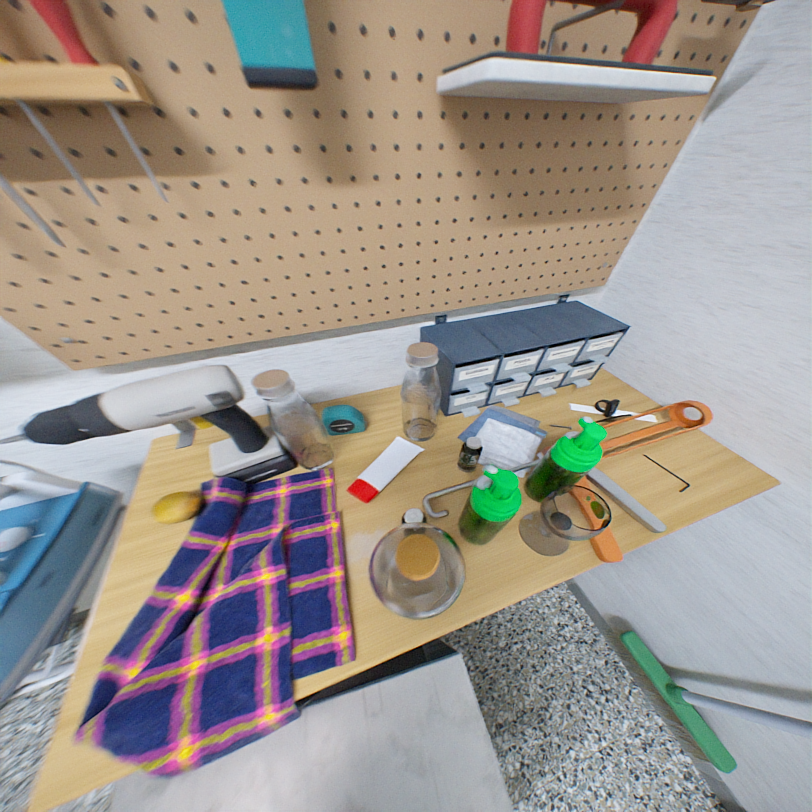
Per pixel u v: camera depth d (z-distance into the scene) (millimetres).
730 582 542
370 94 256
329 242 336
